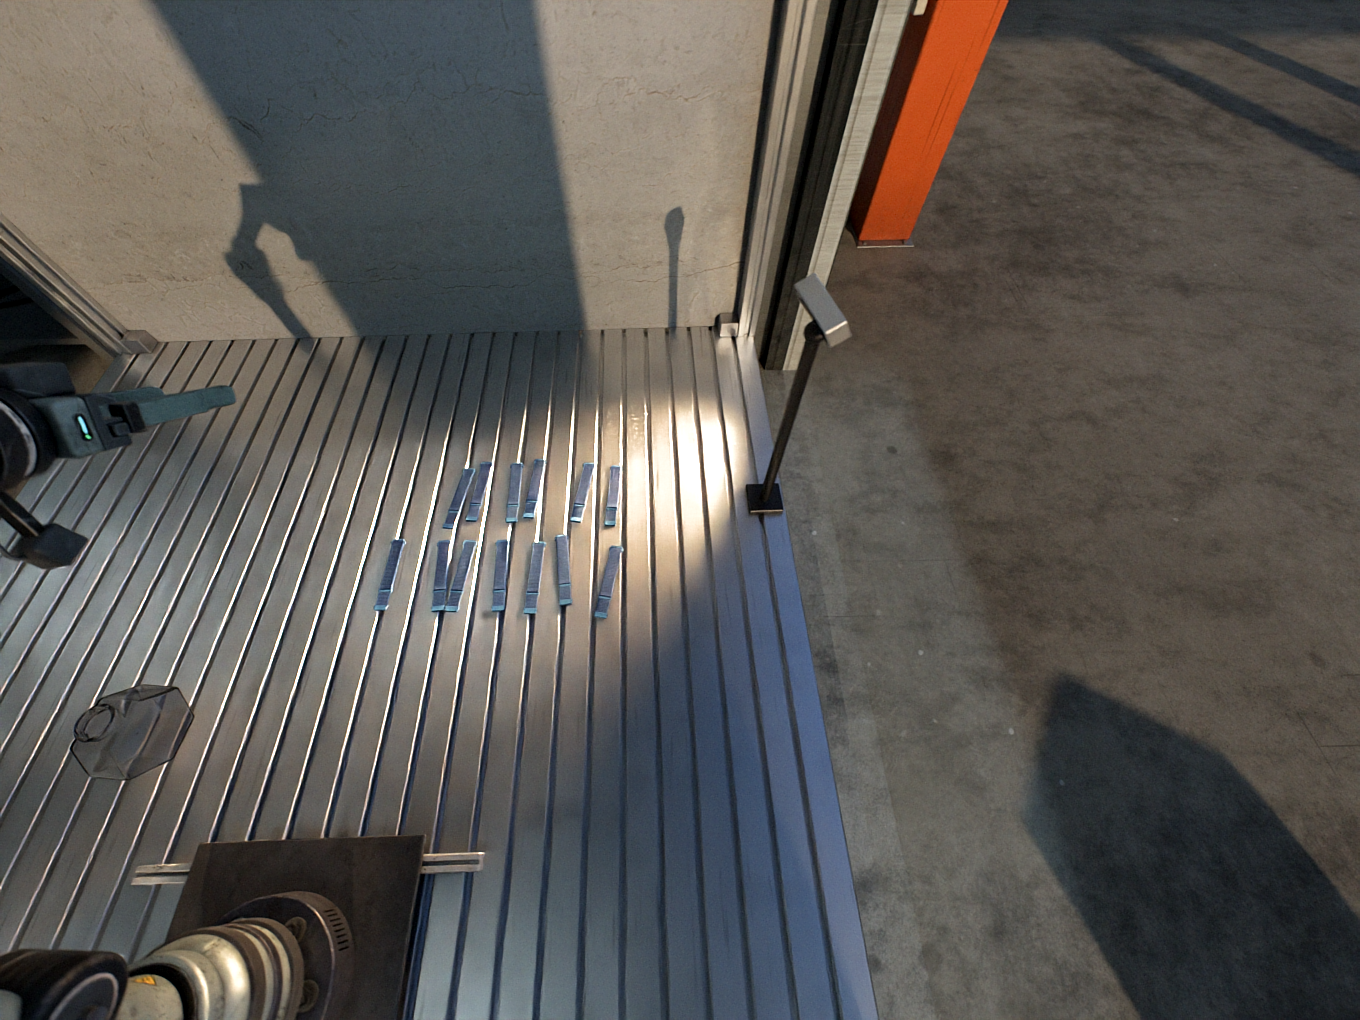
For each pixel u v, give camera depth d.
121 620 0.856
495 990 0.626
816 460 1.965
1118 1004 1.179
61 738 0.764
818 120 1.438
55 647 0.833
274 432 1.057
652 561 0.915
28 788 0.731
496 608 0.856
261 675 0.808
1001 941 1.238
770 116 0.821
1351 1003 1.177
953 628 1.629
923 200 2.496
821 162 1.519
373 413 1.081
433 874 0.686
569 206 0.967
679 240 1.030
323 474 1.003
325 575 0.894
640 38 0.765
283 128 0.847
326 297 1.113
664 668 0.808
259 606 0.866
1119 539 1.783
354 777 0.734
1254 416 2.056
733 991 0.615
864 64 1.324
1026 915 1.263
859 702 1.518
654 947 0.636
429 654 0.823
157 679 0.806
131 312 1.129
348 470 1.007
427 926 0.648
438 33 0.753
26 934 0.648
